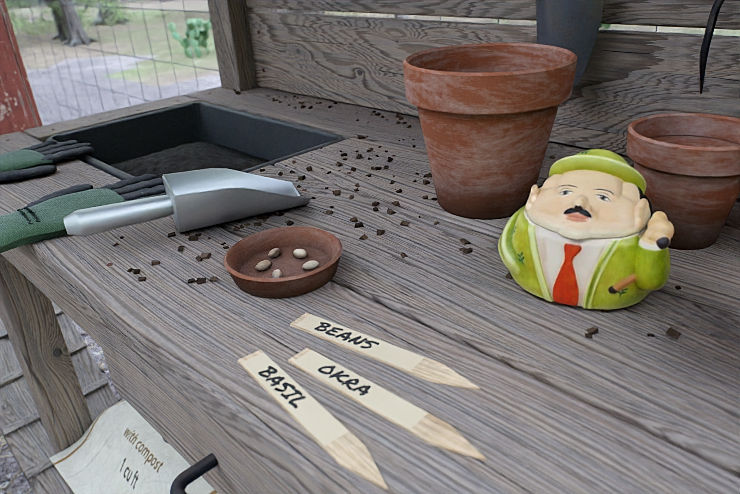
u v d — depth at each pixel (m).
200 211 0.577
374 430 0.349
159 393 0.484
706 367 0.381
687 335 0.411
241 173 0.661
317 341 0.430
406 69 0.559
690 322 0.424
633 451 0.324
